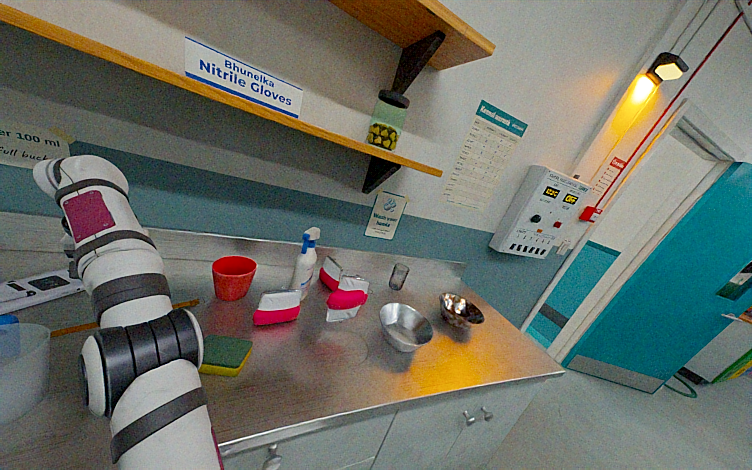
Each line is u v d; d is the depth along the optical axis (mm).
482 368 753
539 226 1287
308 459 560
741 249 2022
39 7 522
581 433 1824
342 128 799
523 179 1212
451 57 712
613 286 2238
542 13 885
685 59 1239
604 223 2412
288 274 874
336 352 629
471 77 887
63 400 410
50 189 317
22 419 383
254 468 499
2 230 623
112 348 201
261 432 435
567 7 910
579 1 918
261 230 847
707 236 1983
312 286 852
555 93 1054
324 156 816
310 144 784
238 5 604
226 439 415
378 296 925
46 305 538
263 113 510
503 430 986
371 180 845
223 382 488
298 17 650
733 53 1339
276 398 489
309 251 712
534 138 1121
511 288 1617
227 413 446
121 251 245
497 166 1113
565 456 1618
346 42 707
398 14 598
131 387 200
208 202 754
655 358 2410
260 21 628
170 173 692
